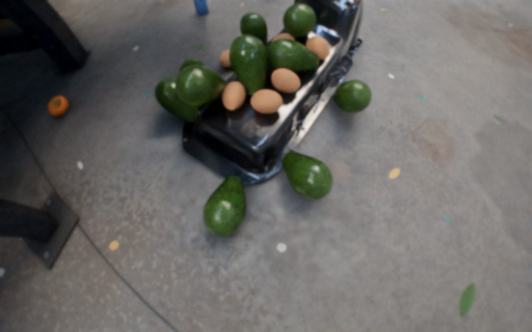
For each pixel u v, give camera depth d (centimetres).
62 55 54.7
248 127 39.4
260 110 38.7
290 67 40.9
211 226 32.8
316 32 48.5
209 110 41.3
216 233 33.4
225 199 33.7
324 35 48.3
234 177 39.2
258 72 38.1
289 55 39.2
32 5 42.3
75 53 57.6
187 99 34.1
